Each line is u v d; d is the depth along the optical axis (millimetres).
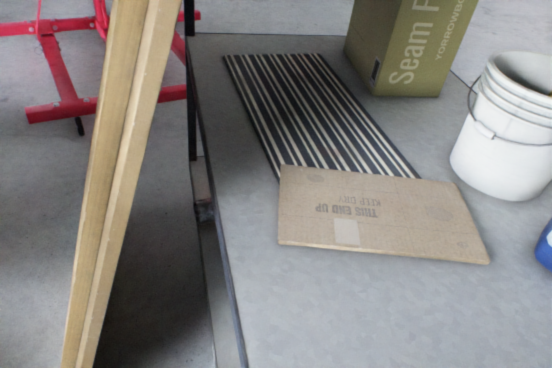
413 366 469
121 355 1000
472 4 826
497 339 507
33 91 1803
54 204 1334
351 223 610
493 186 703
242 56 1005
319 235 587
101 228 662
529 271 596
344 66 1033
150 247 1251
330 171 697
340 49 1108
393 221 626
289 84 926
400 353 479
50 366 962
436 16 829
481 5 3539
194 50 1005
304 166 699
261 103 852
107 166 586
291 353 464
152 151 1591
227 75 930
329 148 761
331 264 564
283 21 2753
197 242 1286
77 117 1562
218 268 1031
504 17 3360
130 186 493
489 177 698
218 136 754
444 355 483
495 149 669
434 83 938
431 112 909
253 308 501
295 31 2648
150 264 1205
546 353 500
